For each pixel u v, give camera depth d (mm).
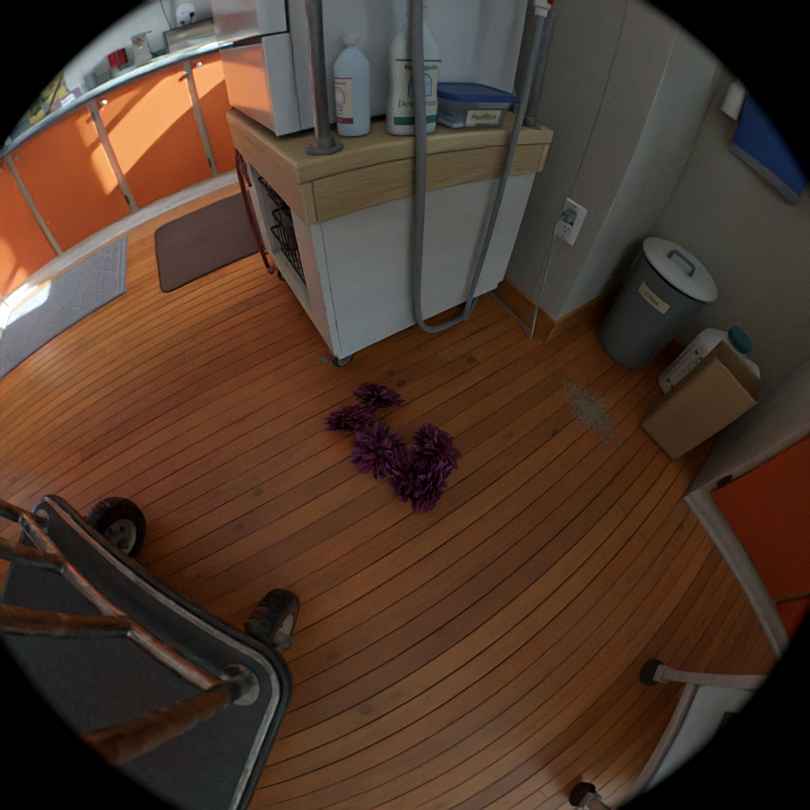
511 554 728
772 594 506
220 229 1377
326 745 492
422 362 1006
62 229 1184
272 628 485
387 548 734
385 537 747
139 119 1070
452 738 507
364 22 358
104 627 273
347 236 587
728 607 595
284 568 699
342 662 598
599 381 991
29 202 945
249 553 711
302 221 521
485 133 533
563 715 518
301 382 959
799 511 427
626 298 896
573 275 846
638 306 851
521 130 564
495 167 618
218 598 649
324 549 727
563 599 667
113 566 417
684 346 974
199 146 1387
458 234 744
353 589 684
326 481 812
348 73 384
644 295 814
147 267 1266
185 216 1476
